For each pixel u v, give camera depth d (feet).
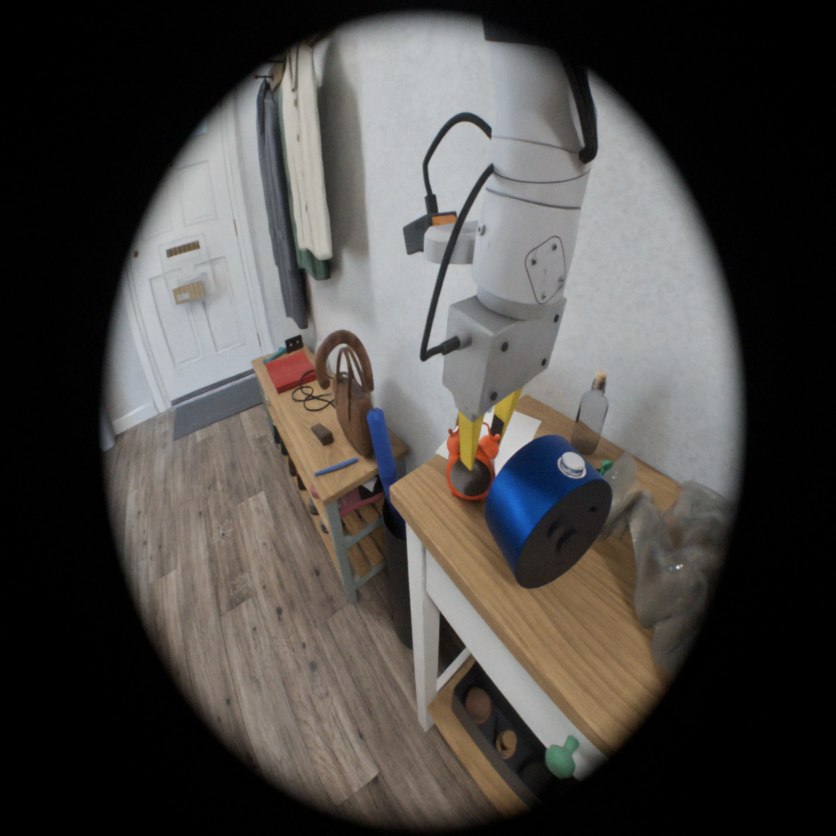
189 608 3.380
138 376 6.298
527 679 0.910
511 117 0.498
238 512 4.607
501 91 0.493
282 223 4.013
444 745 2.511
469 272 1.909
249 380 7.989
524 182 0.535
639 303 1.173
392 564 2.585
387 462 2.391
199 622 3.265
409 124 1.915
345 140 2.601
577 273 1.359
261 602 3.534
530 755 1.935
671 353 1.121
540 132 0.480
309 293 4.671
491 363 0.688
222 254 6.775
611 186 1.114
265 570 3.870
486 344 0.664
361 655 3.128
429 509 1.160
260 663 3.003
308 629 3.321
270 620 3.373
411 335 2.662
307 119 2.416
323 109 2.752
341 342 1.891
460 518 1.126
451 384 0.816
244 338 7.837
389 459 2.390
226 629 3.245
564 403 1.626
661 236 1.022
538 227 0.565
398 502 1.211
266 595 3.607
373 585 3.748
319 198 2.662
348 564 3.267
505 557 0.844
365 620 3.419
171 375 6.867
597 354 1.396
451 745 2.039
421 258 2.249
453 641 3.235
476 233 0.753
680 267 0.999
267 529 4.377
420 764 2.397
